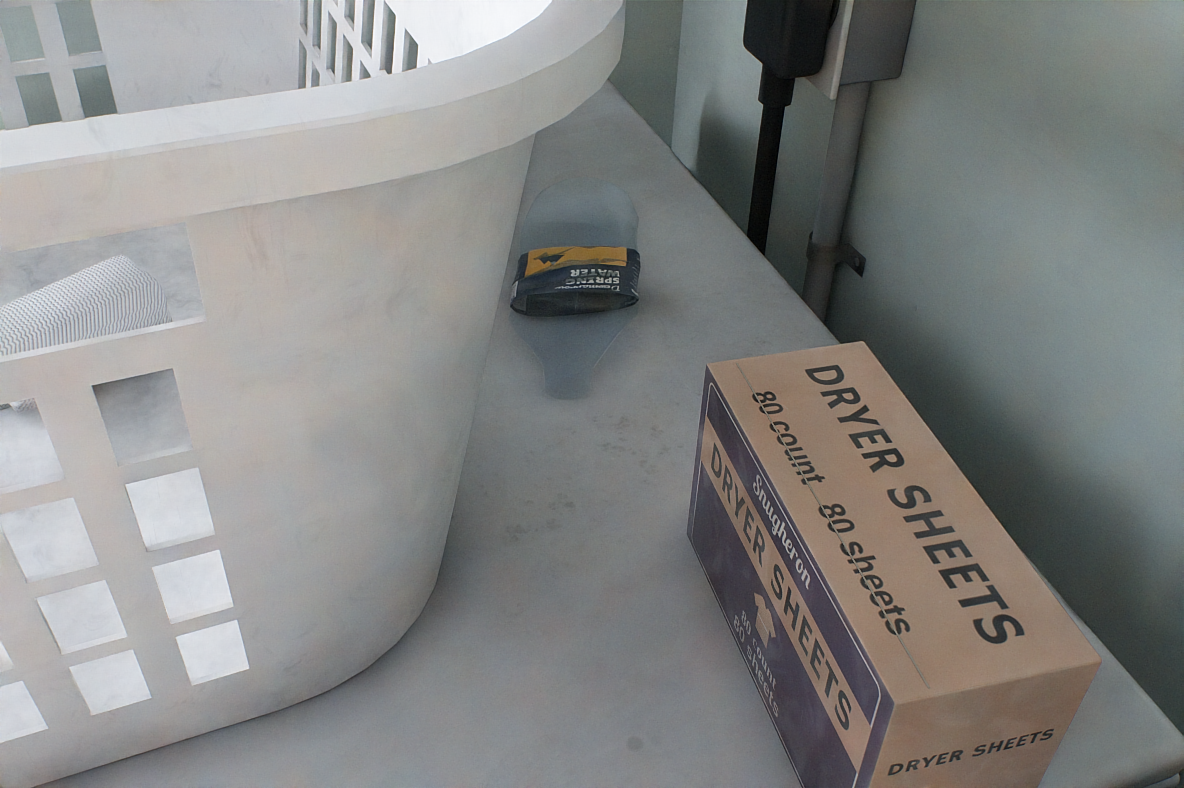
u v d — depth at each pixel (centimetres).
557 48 28.3
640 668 46.8
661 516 53.6
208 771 42.5
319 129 24.9
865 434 43.4
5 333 53.6
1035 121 61.4
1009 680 34.8
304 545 37.7
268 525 36.2
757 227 78.3
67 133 24.0
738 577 46.3
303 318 30.7
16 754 39.6
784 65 68.7
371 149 25.7
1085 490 63.3
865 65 70.4
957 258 70.2
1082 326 61.0
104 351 28.9
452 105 26.1
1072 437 63.5
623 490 54.9
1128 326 57.9
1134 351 57.8
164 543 35.2
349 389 33.5
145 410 57.7
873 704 35.4
